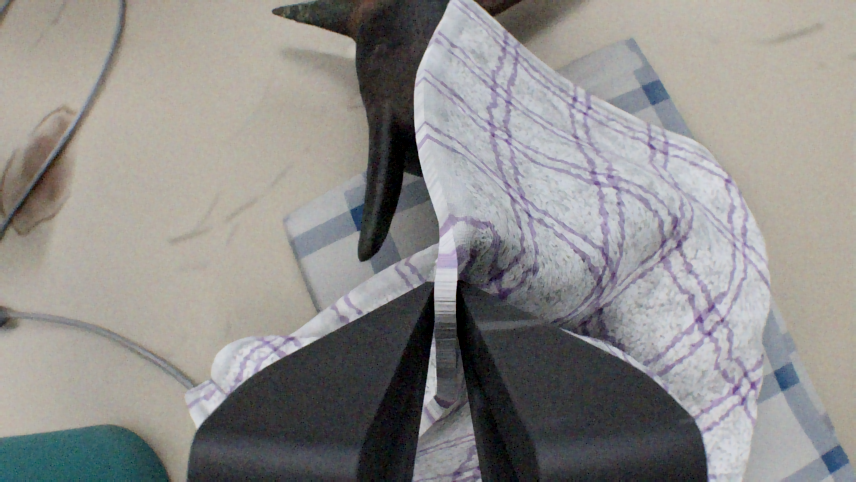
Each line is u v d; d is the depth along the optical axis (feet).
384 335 0.354
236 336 1.079
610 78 1.077
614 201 0.713
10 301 1.135
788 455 0.877
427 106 0.608
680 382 0.831
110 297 1.114
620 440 0.231
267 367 0.302
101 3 1.230
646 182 0.781
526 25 1.126
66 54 1.218
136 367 1.087
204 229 1.117
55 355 1.106
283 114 1.140
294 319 1.075
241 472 0.226
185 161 1.144
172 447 1.056
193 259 1.110
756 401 0.901
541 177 0.696
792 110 1.054
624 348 0.806
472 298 0.422
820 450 0.857
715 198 0.934
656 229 0.753
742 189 1.040
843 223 1.010
